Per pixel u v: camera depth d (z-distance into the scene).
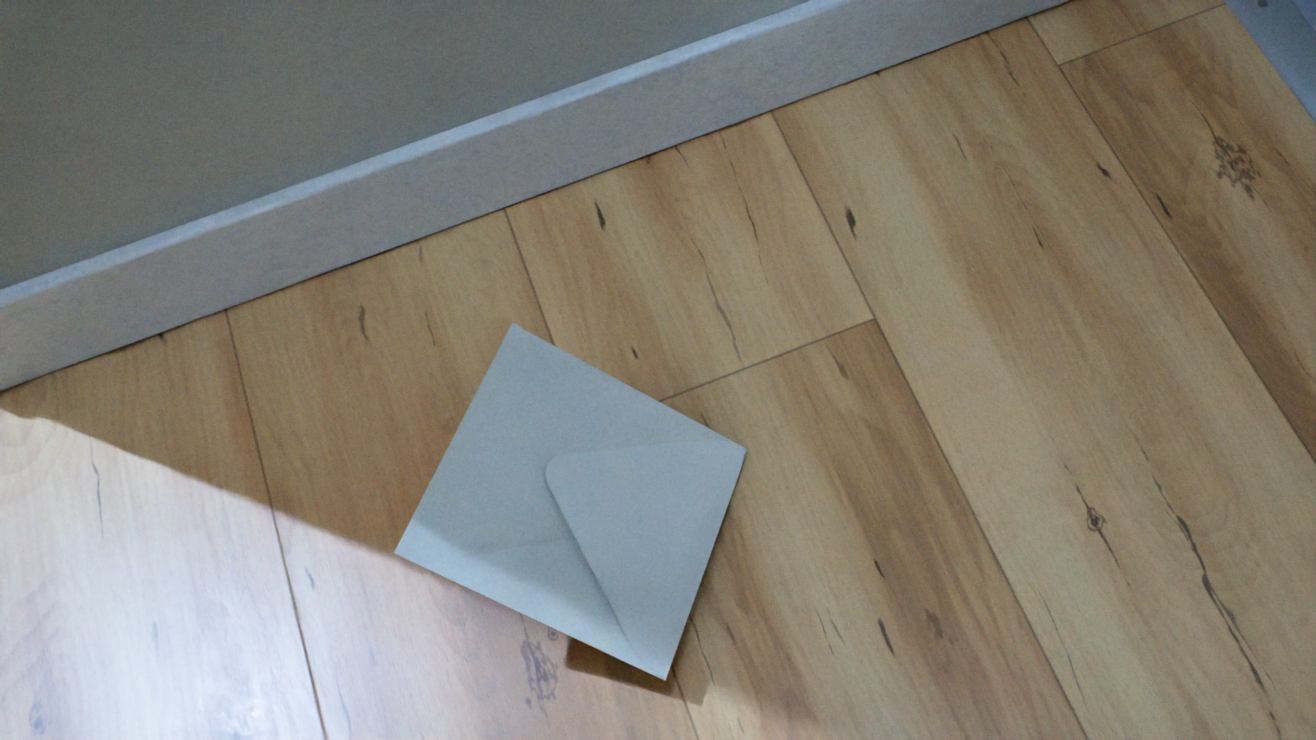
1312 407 0.753
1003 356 0.782
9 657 0.746
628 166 0.865
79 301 0.784
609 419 0.731
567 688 0.713
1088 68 0.872
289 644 0.736
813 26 0.823
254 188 0.778
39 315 0.781
